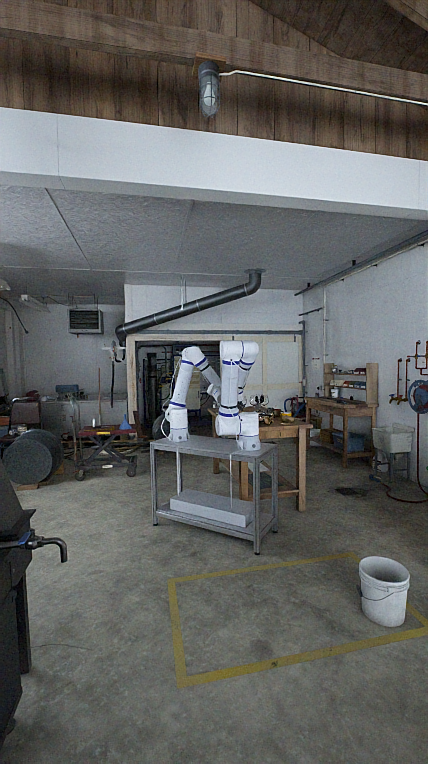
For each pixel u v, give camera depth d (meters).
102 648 1.720
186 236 3.844
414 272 3.947
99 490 3.928
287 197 2.256
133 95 2.042
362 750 1.241
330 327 5.803
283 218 3.403
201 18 2.096
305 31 2.217
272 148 2.202
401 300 4.165
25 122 1.899
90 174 1.986
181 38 1.602
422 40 2.046
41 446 4.025
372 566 2.047
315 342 6.338
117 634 1.810
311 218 3.398
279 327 6.706
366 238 3.985
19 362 7.512
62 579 2.288
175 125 2.103
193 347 3.091
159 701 1.442
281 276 5.689
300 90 2.255
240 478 3.153
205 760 1.219
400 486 3.900
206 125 2.142
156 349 8.331
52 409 6.058
